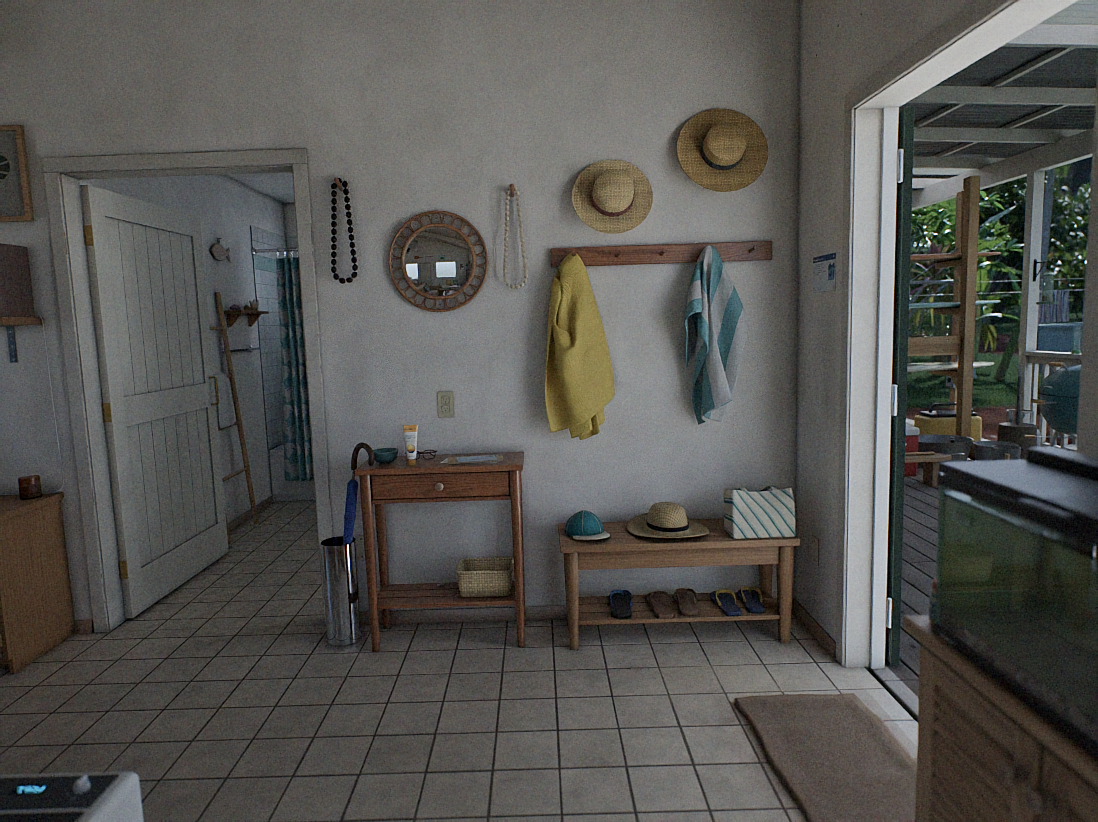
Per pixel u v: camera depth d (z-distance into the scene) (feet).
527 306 10.087
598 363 9.812
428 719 7.987
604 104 9.764
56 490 10.423
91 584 10.547
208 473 13.585
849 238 8.257
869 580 8.704
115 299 10.900
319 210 9.944
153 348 11.876
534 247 9.991
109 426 10.696
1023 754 3.678
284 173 16.184
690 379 10.198
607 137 9.814
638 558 9.428
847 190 8.264
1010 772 3.641
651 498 10.403
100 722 8.155
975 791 4.143
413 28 9.659
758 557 9.421
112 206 10.835
